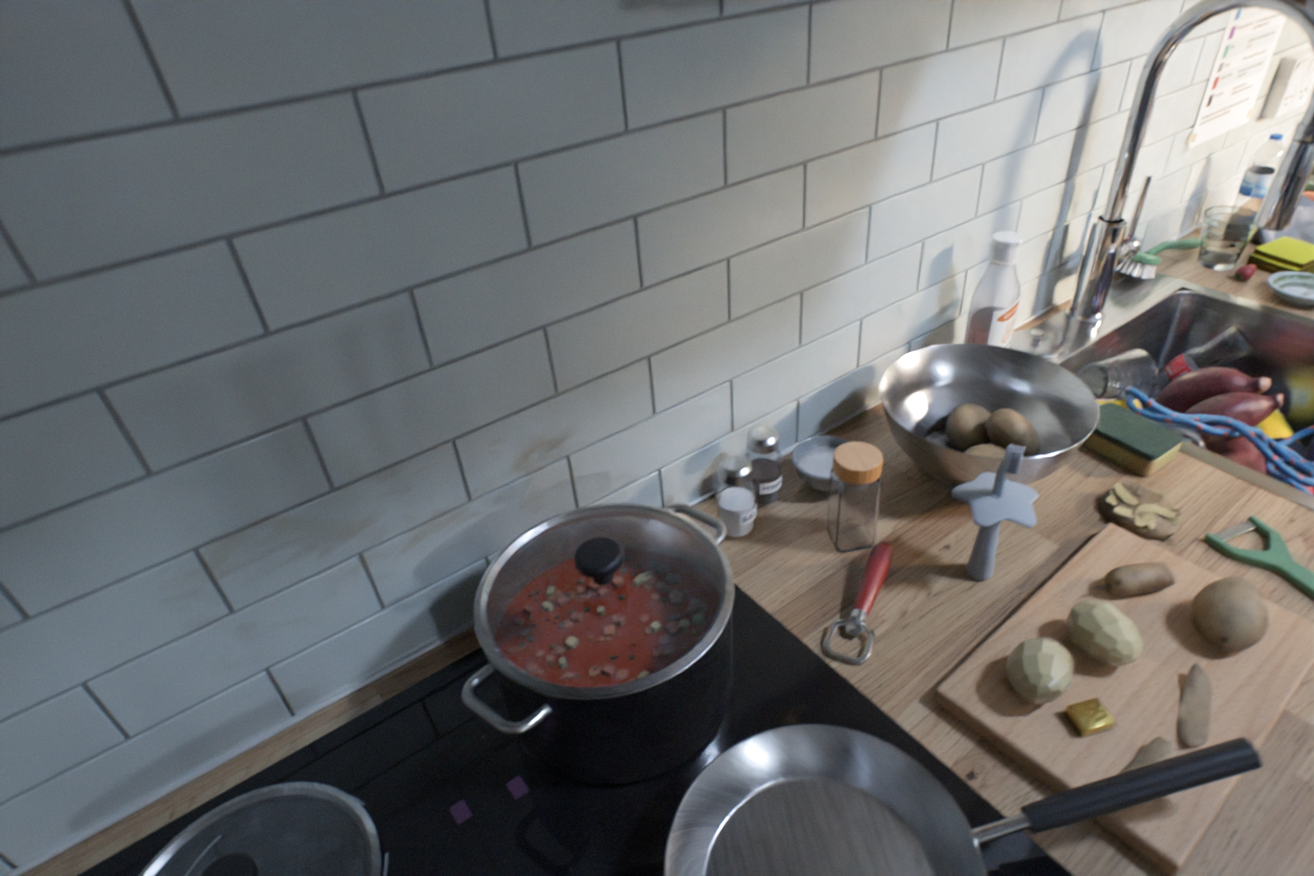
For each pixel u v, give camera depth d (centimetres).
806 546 83.1
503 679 58.3
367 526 64.7
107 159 43.8
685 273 74.0
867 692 68.4
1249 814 58.3
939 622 74.1
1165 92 114.0
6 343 44.8
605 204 64.8
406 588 70.1
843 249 85.8
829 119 75.8
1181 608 71.6
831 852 56.6
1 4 38.8
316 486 60.4
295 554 61.9
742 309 80.3
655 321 73.9
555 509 76.9
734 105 68.7
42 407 47.4
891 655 71.4
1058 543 81.5
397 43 50.0
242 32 44.9
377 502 64.3
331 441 59.5
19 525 49.4
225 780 64.8
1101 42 98.2
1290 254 126.4
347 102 49.8
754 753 60.3
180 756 63.7
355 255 54.4
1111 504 83.8
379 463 62.8
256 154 48.0
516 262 62.3
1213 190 140.9
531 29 54.8
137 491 52.6
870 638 72.0
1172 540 80.8
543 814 60.6
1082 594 73.5
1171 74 112.7
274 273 51.7
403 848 59.0
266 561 60.6
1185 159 128.1
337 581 65.3
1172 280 127.1
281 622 63.8
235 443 55.4
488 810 61.1
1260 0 86.7
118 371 48.8
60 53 40.8
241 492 57.0
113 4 41.2
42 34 40.1
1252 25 120.9
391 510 65.5
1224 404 108.6
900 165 85.3
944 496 88.3
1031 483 89.3
